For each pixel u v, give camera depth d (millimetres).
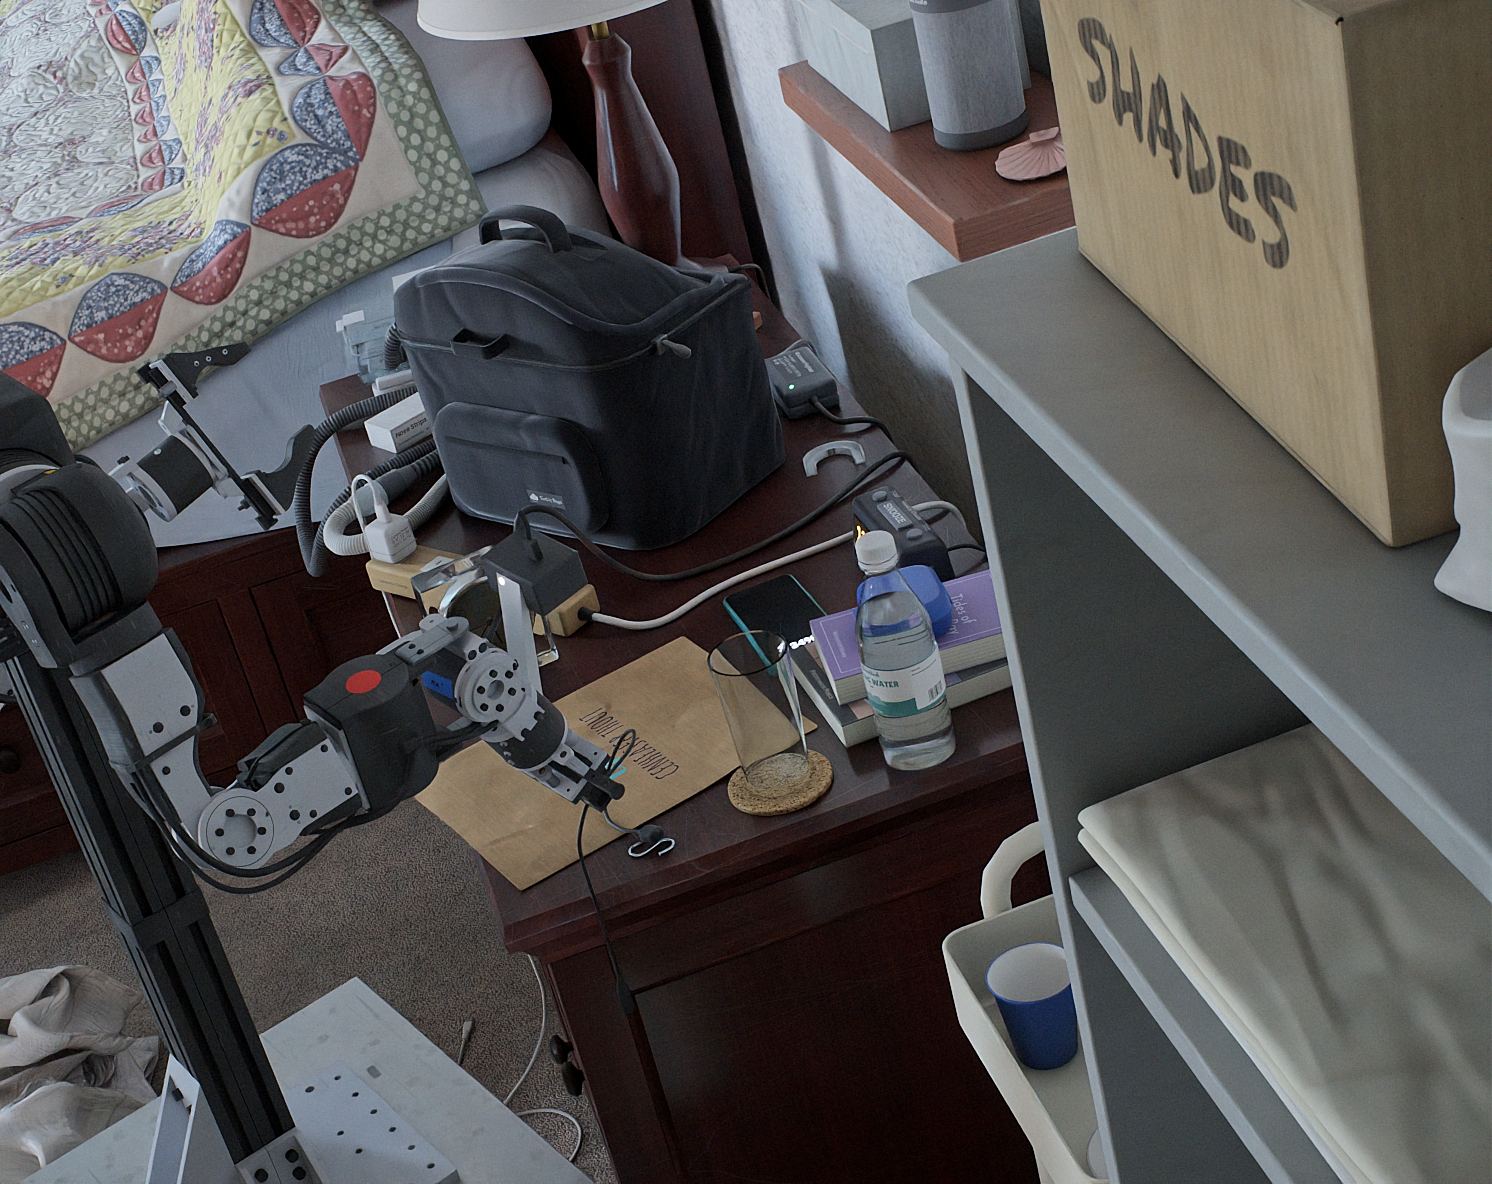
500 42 3469
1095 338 1044
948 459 2786
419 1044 2292
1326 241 820
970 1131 2276
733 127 3356
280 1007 3198
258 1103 2072
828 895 2106
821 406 2640
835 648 2147
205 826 1694
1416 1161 993
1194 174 932
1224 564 866
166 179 3615
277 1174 2095
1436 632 801
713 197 3337
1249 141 862
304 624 3457
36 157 3856
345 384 3034
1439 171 786
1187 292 984
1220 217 918
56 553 1644
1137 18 944
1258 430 943
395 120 3298
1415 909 1125
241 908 3415
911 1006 2194
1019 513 1180
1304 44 787
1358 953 1109
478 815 2138
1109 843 1217
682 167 3307
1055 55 1066
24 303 3296
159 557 3394
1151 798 1240
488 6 2690
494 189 3397
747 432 2528
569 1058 2981
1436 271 802
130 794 1916
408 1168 2131
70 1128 2755
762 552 2433
